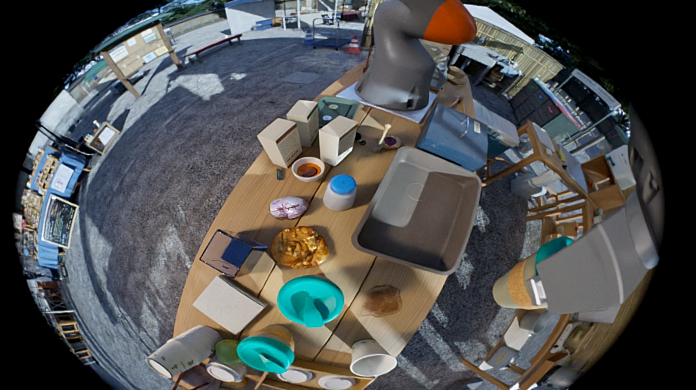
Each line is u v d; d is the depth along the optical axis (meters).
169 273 1.069
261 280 0.347
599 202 0.621
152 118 1.516
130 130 1.465
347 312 0.337
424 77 0.359
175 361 0.132
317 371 0.253
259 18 2.548
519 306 0.129
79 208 1.091
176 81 1.810
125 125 1.495
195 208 1.228
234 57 2.019
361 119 0.473
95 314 0.694
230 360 0.217
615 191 0.403
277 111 1.543
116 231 1.103
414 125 0.479
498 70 1.660
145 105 1.626
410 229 0.389
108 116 1.627
